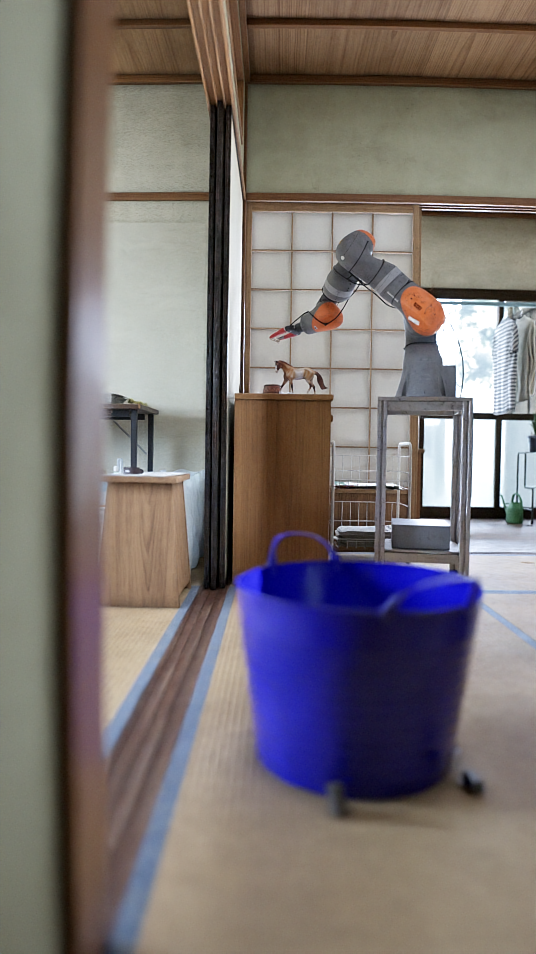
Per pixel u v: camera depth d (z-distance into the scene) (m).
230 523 2.909
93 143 0.602
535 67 3.300
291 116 3.475
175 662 1.666
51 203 0.540
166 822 0.938
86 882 0.611
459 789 1.042
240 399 2.624
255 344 3.557
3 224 0.446
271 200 3.481
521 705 1.400
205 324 3.522
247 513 2.639
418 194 3.478
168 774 1.082
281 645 1.018
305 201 3.486
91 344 0.615
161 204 3.503
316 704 0.998
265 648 1.049
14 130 0.458
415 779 1.019
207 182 3.495
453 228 5.423
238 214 3.116
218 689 1.483
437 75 3.412
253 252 3.540
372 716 0.981
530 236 5.414
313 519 2.636
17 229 0.470
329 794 0.967
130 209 3.507
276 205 3.501
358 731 0.987
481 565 3.178
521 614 2.207
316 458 2.627
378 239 3.526
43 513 0.539
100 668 0.663
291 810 0.978
